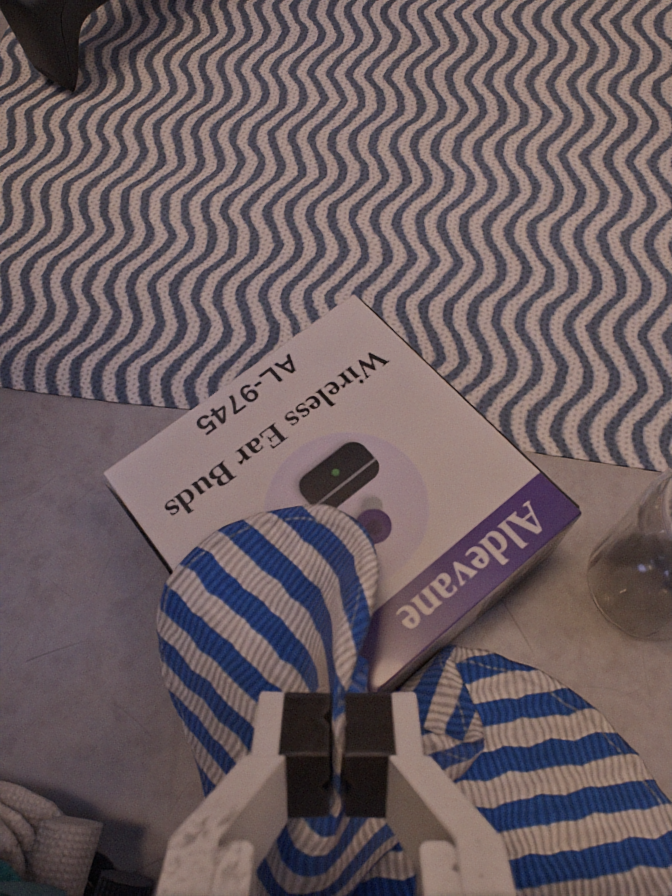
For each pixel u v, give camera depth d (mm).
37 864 166
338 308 225
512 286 273
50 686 222
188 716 192
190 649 186
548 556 226
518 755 200
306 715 134
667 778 199
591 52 326
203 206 303
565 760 199
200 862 107
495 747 202
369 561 161
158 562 237
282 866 150
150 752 212
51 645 228
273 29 350
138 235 299
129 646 226
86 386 268
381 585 186
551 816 191
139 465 207
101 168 317
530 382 255
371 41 340
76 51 327
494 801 194
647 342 258
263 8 357
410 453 202
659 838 187
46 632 230
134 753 212
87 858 170
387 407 208
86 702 219
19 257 298
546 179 295
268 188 305
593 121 307
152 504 201
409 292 276
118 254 295
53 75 330
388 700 138
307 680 168
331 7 353
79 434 261
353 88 328
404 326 269
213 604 184
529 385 254
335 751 135
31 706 220
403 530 192
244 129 321
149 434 258
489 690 209
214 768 188
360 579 158
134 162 317
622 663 213
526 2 344
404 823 126
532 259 278
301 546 184
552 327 264
